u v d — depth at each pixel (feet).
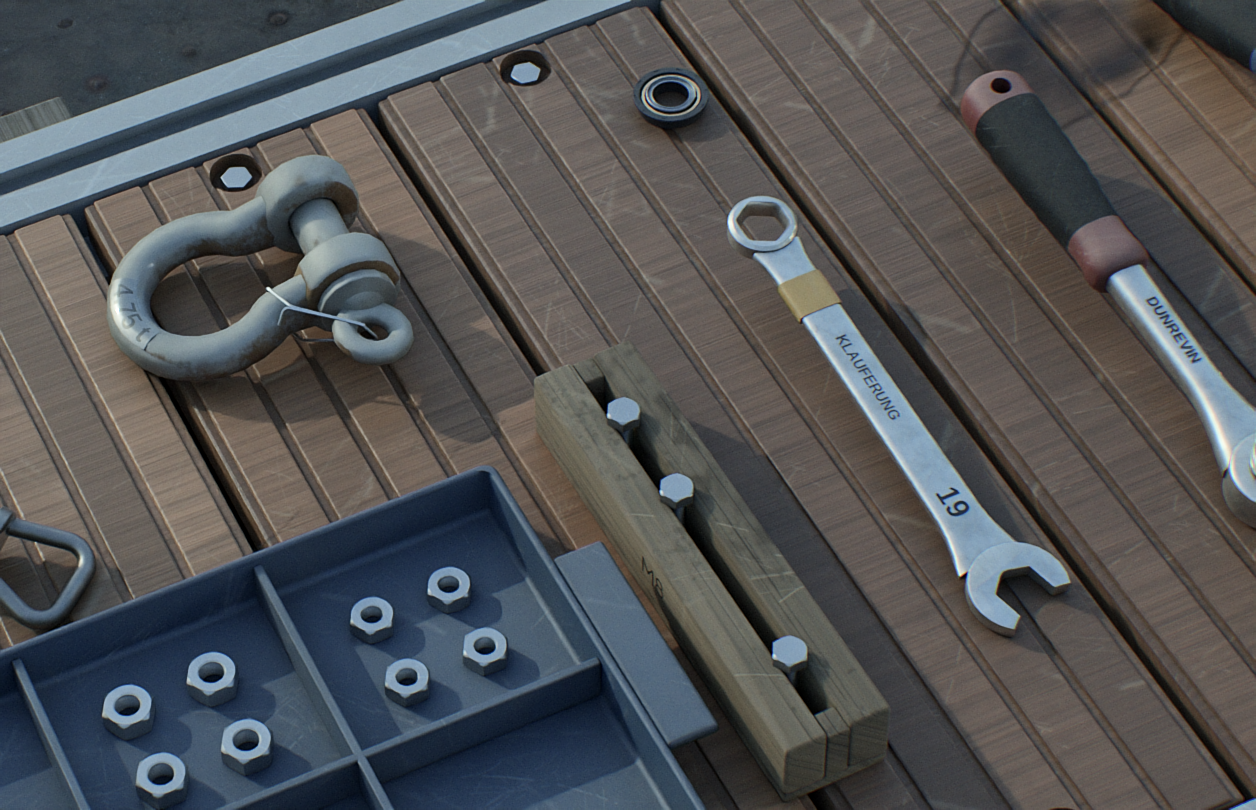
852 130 5.027
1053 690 4.340
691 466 4.486
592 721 4.354
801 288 4.711
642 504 4.451
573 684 4.333
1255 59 4.914
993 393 4.672
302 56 5.229
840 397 4.691
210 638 4.493
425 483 4.653
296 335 4.819
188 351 4.757
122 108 5.187
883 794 4.259
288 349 4.836
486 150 5.072
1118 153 4.950
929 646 4.402
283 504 4.650
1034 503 4.567
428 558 4.550
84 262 4.984
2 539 4.578
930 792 4.255
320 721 4.390
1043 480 4.565
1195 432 4.597
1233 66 5.047
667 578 4.373
